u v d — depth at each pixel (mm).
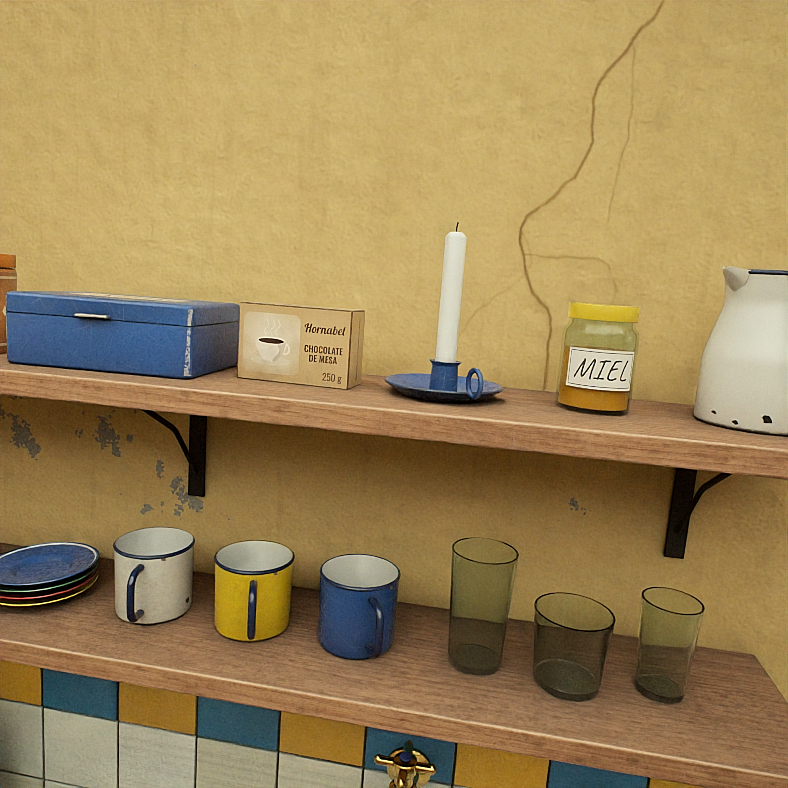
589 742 568
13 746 924
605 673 674
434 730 590
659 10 657
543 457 744
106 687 882
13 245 817
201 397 580
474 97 699
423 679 641
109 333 626
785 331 547
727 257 680
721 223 676
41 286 818
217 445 810
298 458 794
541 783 795
